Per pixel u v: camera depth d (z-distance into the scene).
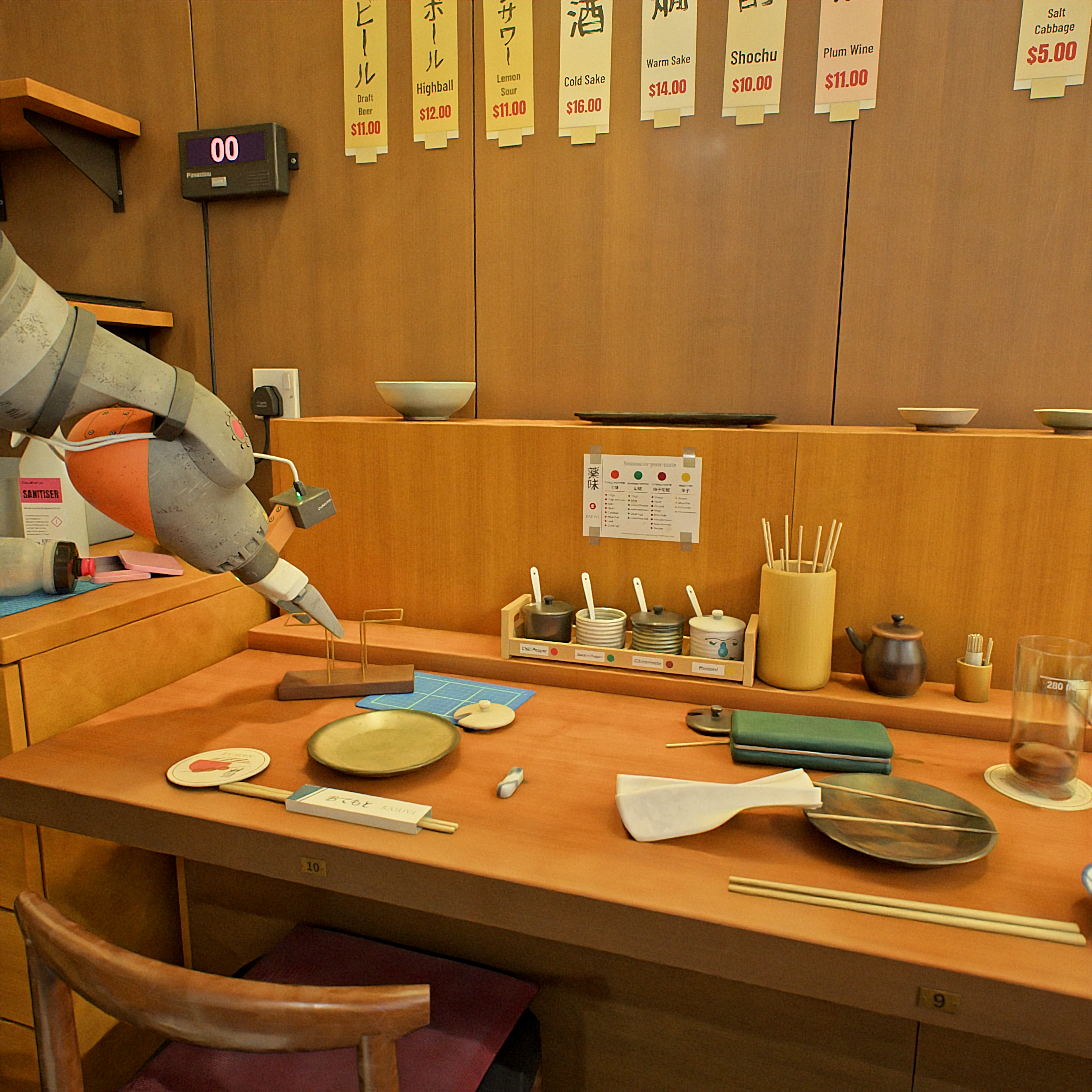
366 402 1.401
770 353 1.185
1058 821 0.745
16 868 0.945
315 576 1.273
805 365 1.173
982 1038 0.819
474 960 0.996
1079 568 0.944
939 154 1.078
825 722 0.865
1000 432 1.013
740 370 1.202
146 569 1.160
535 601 1.164
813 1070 0.882
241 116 1.385
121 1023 1.086
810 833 0.722
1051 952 0.571
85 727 0.935
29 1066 0.999
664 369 1.236
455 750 0.882
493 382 1.324
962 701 0.953
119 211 1.488
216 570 0.914
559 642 1.070
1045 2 1.015
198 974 0.618
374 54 1.293
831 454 1.007
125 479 0.813
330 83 1.325
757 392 1.200
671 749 0.888
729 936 0.604
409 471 1.191
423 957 0.961
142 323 1.428
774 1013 0.885
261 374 1.444
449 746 0.846
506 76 1.235
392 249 1.340
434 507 1.189
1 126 1.397
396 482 1.201
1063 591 0.953
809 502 1.025
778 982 0.598
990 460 0.954
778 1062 0.893
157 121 1.437
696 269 1.197
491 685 1.068
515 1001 0.899
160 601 1.103
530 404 1.311
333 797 0.758
